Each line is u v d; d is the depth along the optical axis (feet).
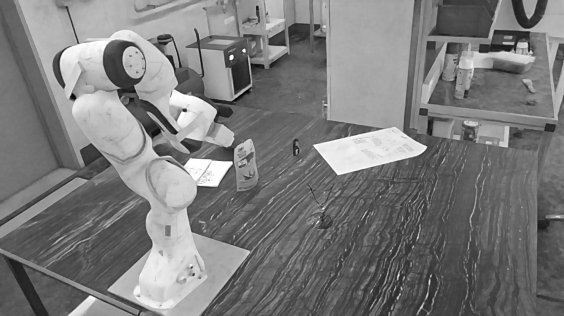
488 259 4.138
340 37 6.905
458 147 5.979
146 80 3.451
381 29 6.549
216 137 4.626
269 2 18.139
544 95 6.719
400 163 5.726
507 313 3.600
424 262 4.162
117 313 5.940
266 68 16.617
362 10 6.534
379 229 4.620
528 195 4.948
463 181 5.274
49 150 10.765
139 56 2.995
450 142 6.113
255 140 6.572
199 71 13.751
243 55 13.960
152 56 3.388
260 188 5.446
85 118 2.950
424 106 6.766
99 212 5.239
